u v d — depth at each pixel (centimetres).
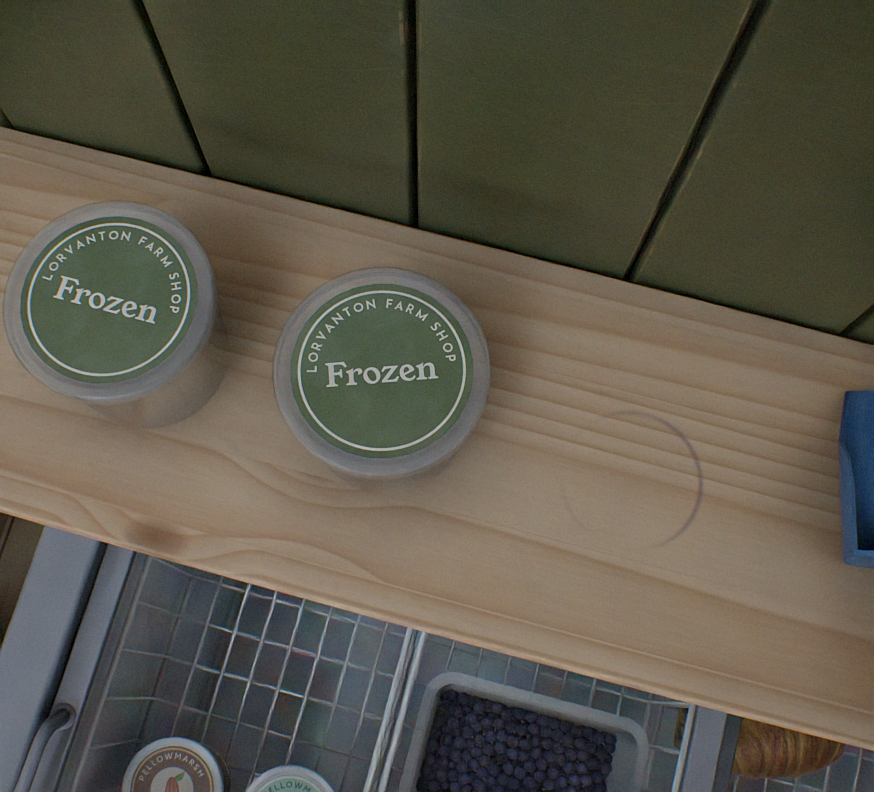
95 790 97.5
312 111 50.5
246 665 141.6
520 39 40.8
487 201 54.6
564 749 106.5
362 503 55.1
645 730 110.0
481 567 54.2
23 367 57.0
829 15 34.9
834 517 55.1
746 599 53.9
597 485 55.5
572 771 105.8
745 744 100.5
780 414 56.6
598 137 46.0
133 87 52.9
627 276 61.6
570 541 54.6
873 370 57.4
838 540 54.8
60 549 88.0
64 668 87.5
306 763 138.2
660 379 57.1
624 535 54.8
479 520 54.9
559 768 106.7
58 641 85.9
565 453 55.9
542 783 106.1
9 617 150.1
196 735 139.0
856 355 57.6
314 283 58.5
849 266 50.8
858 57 36.4
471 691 111.1
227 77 49.5
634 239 54.3
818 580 54.2
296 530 54.7
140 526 54.6
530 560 54.4
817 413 56.7
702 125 44.8
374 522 54.8
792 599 53.9
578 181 50.2
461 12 40.2
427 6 40.4
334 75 46.9
